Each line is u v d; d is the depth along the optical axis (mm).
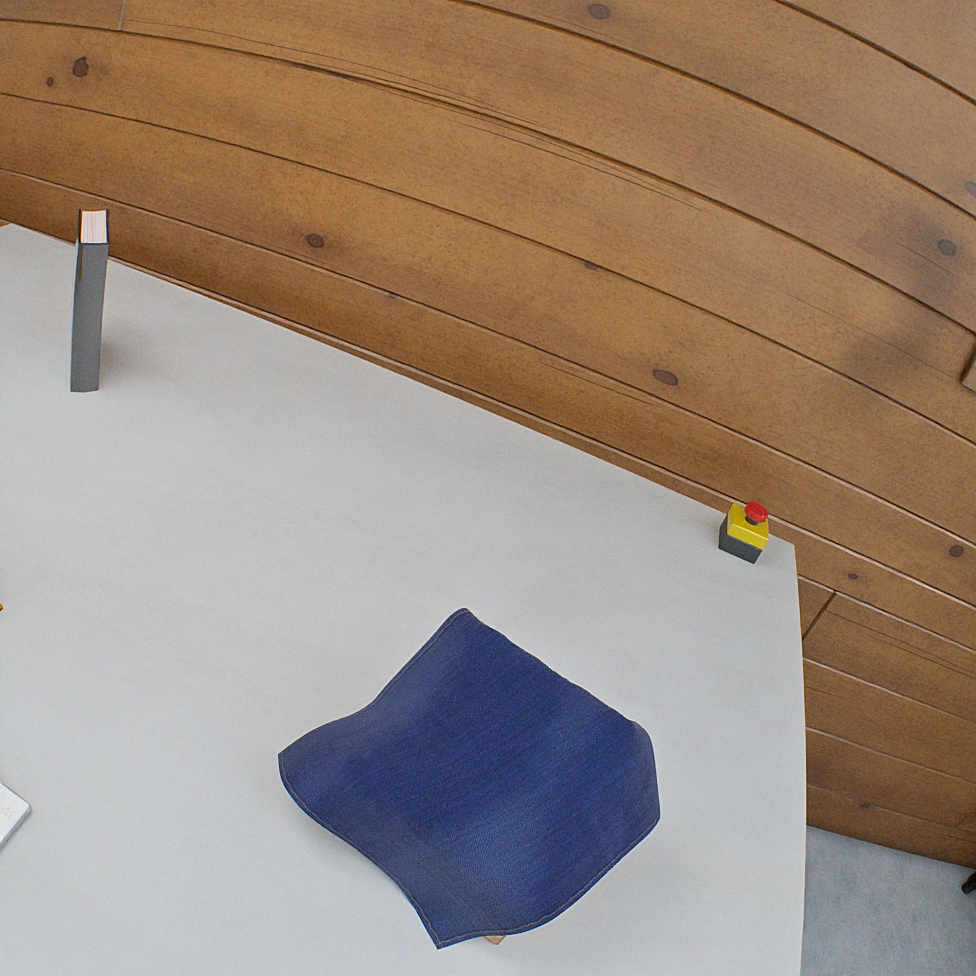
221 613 811
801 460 1383
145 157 1369
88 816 563
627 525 1209
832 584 1491
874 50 990
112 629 738
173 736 666
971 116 993
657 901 676
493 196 1277
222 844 595
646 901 674
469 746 603
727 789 823
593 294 1325
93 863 530
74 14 1225
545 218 1276
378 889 611
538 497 1195
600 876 570
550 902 535
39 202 1472
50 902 484
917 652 1521
